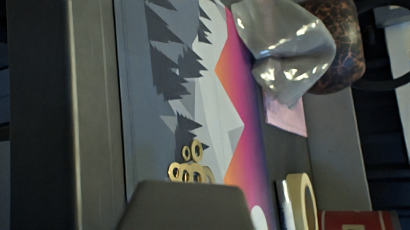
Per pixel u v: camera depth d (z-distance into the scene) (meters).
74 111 0.136
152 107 0.185
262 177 0.357
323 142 0.674
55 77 0.141
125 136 0.160
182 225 0.067
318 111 0.684
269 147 0.409
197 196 0.082
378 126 0.665
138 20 0.186
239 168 0.297
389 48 0.649
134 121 0.168
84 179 0.135
